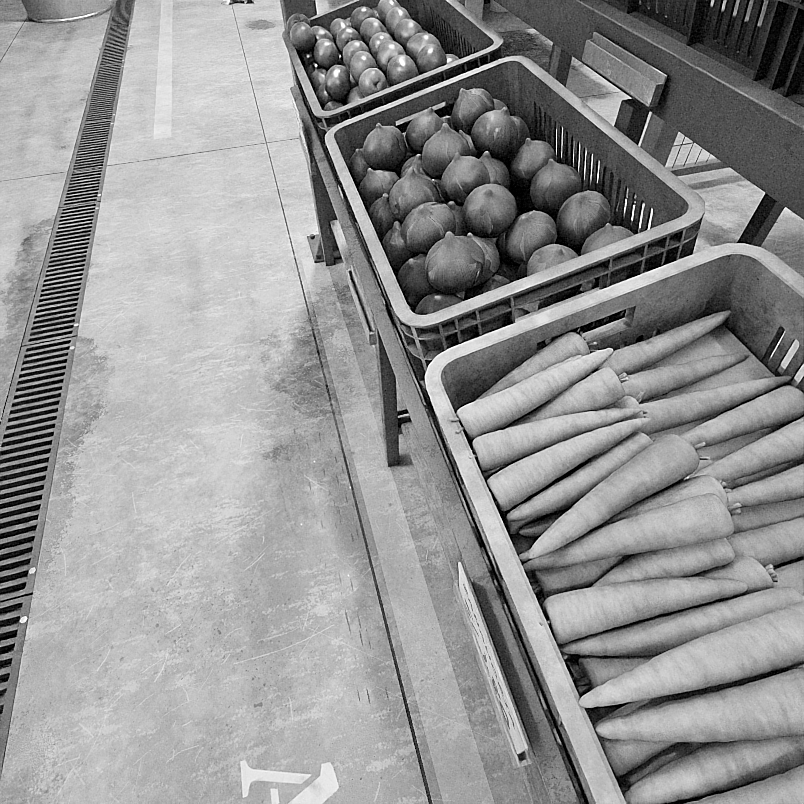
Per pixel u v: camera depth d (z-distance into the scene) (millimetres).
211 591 1042
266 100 2591
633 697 315
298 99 1252
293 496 1174
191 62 2954
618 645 351
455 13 1025
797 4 448
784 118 470
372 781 841
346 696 919
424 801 823
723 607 347
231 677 942
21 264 1757
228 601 1028
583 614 352
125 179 2113
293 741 878
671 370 517
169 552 1096
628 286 509
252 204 1970
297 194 2010
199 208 1960
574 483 415
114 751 874
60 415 1338
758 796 280
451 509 554
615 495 382
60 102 2628
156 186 2072
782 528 412
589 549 376
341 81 976
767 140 496
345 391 1369
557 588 391
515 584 376
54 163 2213
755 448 452
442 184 703
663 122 1730
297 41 1075
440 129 787
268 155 2219
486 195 633
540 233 644
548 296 613
